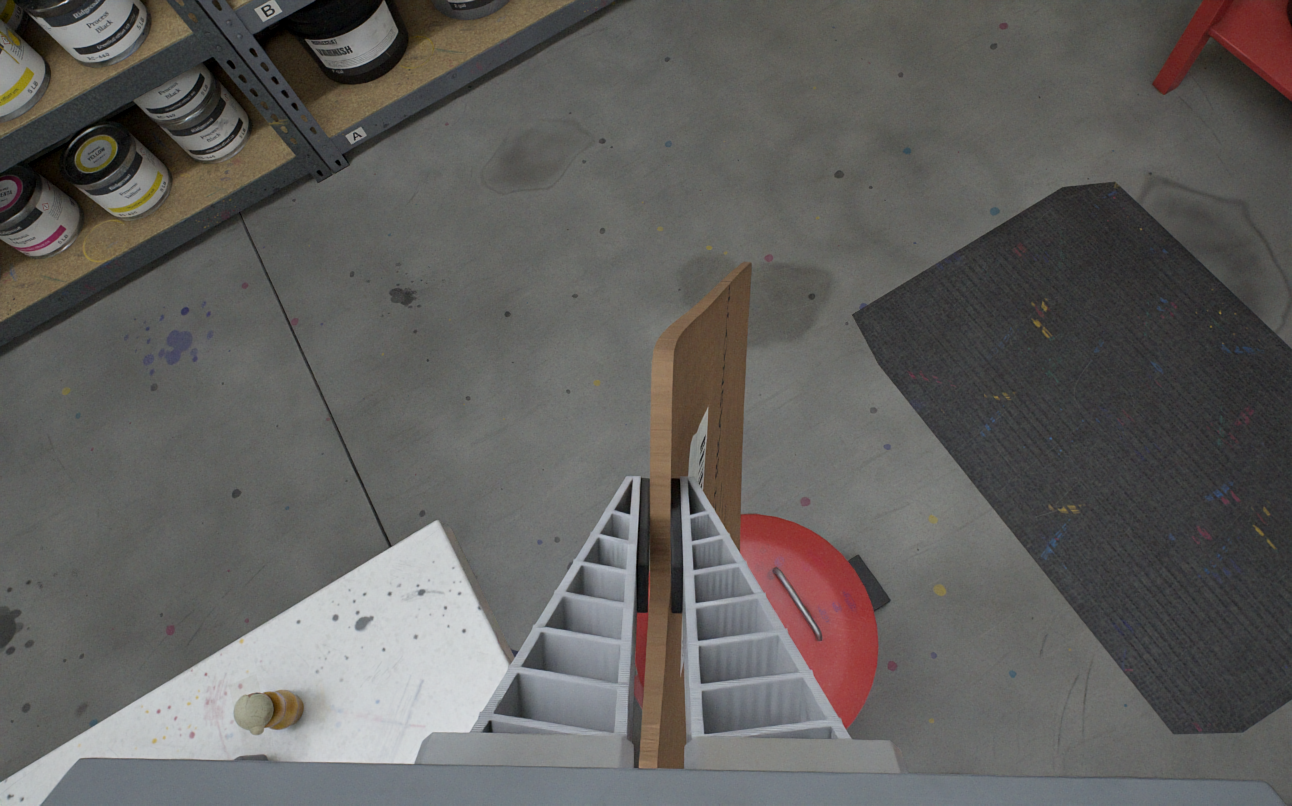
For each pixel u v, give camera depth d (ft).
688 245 5.667
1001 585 4.603
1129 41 5.755
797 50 6.133
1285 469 4.594
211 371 5.847
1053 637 4.472
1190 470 4.662
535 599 4.941
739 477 1.471
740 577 0.472
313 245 6.118
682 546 0.504
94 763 0.276
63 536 5.541
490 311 5.701
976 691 4.431
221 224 6.313
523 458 5.276
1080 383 4.927
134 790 0.265
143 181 5.833
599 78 6.303
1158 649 4.363
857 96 5.911
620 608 0.438
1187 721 4.233
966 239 5.389
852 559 4.639
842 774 0.270
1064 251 5.242
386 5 5.843
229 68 5.229
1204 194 5.268
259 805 0.260
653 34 6.383
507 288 5.748
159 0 5.077
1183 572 4.479
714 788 0.265
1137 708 4.297
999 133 5.638
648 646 0.571
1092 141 5.516
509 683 0.382
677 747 0.852
